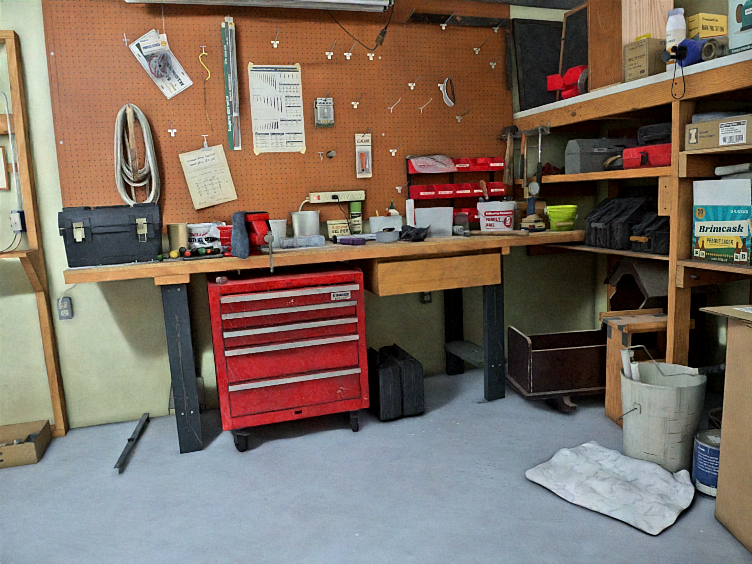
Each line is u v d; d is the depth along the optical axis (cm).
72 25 251.6
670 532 169.3
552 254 351.4
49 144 257.5
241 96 279.3
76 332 271.9
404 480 212.3
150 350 284.0
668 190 225.0
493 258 276.7
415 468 221.3
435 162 314.2
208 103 274.9
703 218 216.9
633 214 256.5
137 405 285.4
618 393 248.5
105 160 263.8
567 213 286.1
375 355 276.9
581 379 263.9
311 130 292.4
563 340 290.4
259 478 219.0
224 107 277.5
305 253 245.8
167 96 267.5
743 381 158.1
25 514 197.0
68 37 251.7
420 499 198.2
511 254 342.1
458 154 320.0
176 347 237.3
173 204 276.1
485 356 287.6
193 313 288.3
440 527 180.5
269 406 242.9
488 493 199.6
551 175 298.9
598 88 259.1
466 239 269.2
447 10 306.7
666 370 217.9
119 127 254.1
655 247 238.8
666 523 172.4
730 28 192.3
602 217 276.4
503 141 327.8
